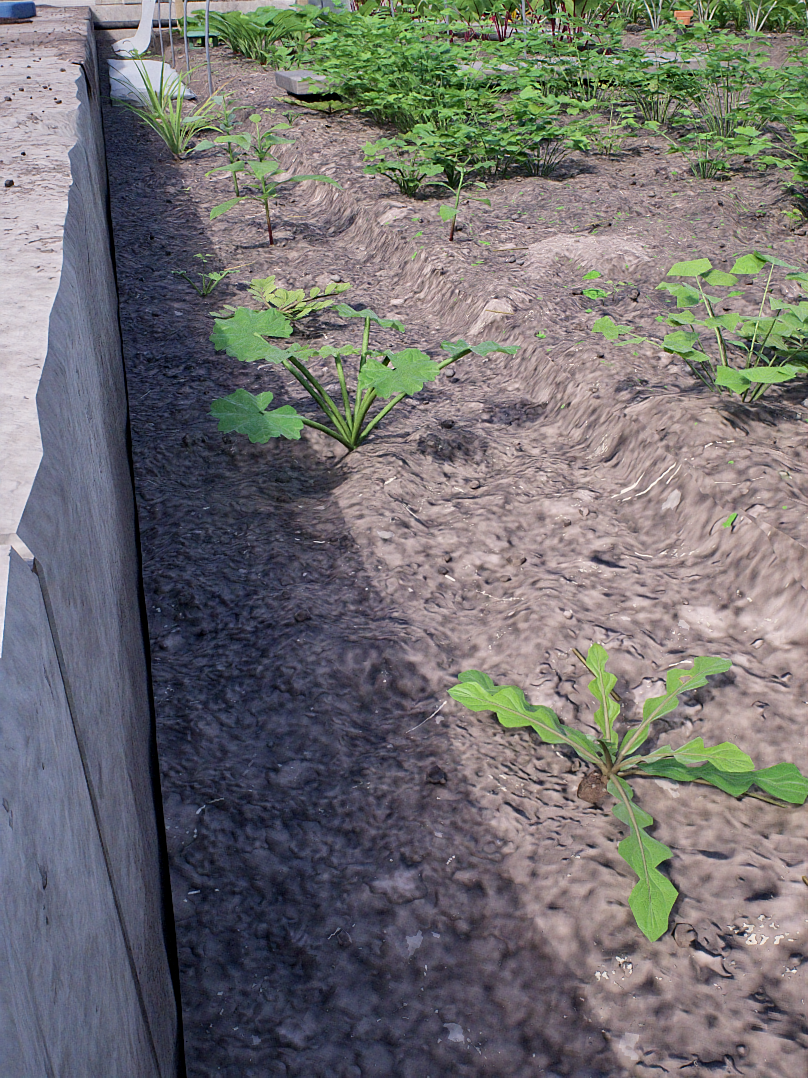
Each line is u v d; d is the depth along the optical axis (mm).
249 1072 201
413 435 470
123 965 155
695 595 346
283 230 878
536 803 269
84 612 157
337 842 258
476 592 363
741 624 332
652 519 390
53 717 120
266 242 849
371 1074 202
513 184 871
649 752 285
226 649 328
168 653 332
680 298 395
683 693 301
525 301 592
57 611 138
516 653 322
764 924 229
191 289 728
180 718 296
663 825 260
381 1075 202
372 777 275
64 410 188
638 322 543
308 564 370
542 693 306
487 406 509
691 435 401
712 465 383
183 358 583
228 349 445
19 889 93
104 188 1088
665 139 1085
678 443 401
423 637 330
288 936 236
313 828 262
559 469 432
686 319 438
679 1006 208
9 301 221
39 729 108
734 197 818
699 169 944
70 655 143
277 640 326
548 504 404
